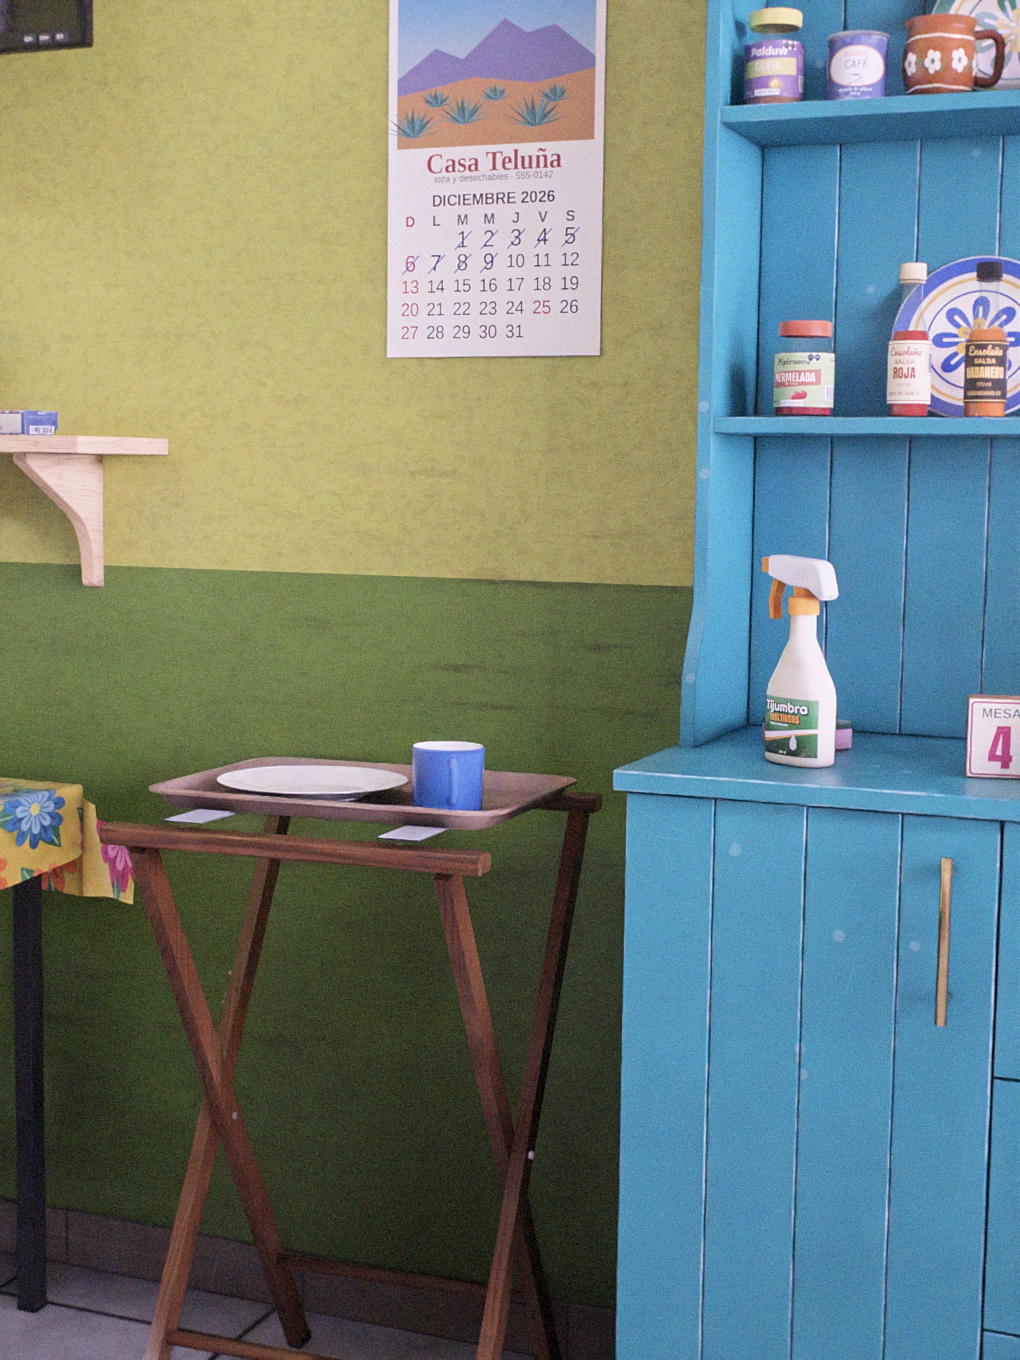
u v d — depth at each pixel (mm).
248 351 2684
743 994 2048
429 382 2586
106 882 2743
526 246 2513
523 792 2429
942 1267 1994
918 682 2360
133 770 2817
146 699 2797
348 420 2636
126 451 2649
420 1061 2684
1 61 2791
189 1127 2837
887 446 2348
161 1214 2870
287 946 2747
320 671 2687
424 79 2545
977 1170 1971
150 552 2773
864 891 1989
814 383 2220
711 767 2093
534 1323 2471
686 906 2063
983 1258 1981
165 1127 2853
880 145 2318
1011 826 1927
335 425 2644
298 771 2457
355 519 2646
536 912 2598
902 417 2162
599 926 2565
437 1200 2694
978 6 2248
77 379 2792
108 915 2857
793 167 2360
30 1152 2740
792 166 2360
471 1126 2664
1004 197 2270
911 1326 2012
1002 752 2034
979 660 2330
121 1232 2891
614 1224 2597
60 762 2863
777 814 2016
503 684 2585
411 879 2663
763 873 2027
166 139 2702
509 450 2552
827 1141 2028
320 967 2730
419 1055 2684
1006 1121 1956
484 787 2451
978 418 2129
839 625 2390
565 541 2534
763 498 2412
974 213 2285
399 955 2681
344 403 2636
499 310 2536
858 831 1985
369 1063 2715
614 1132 2585
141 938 2838
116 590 2799
